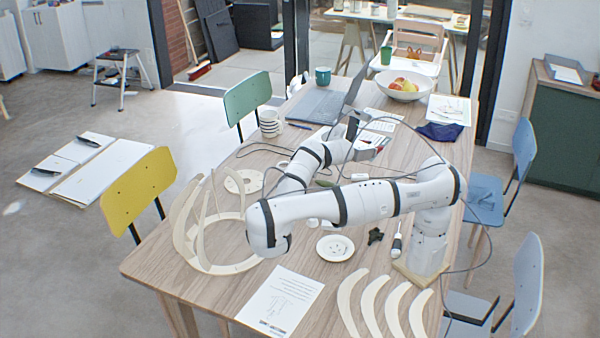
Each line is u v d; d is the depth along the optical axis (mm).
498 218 1761
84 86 4379
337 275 1153
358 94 2119
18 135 3505
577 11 2293
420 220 1029
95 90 3883
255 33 4945
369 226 1314
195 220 1316
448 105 2011
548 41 2494
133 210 1532
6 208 2606
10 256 2221
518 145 1827
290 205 867
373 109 1976
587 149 2345
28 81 4710
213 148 3175
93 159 3021
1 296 1962
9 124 3716
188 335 1409
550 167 2528
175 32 4303
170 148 3195
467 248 2248
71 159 3071
